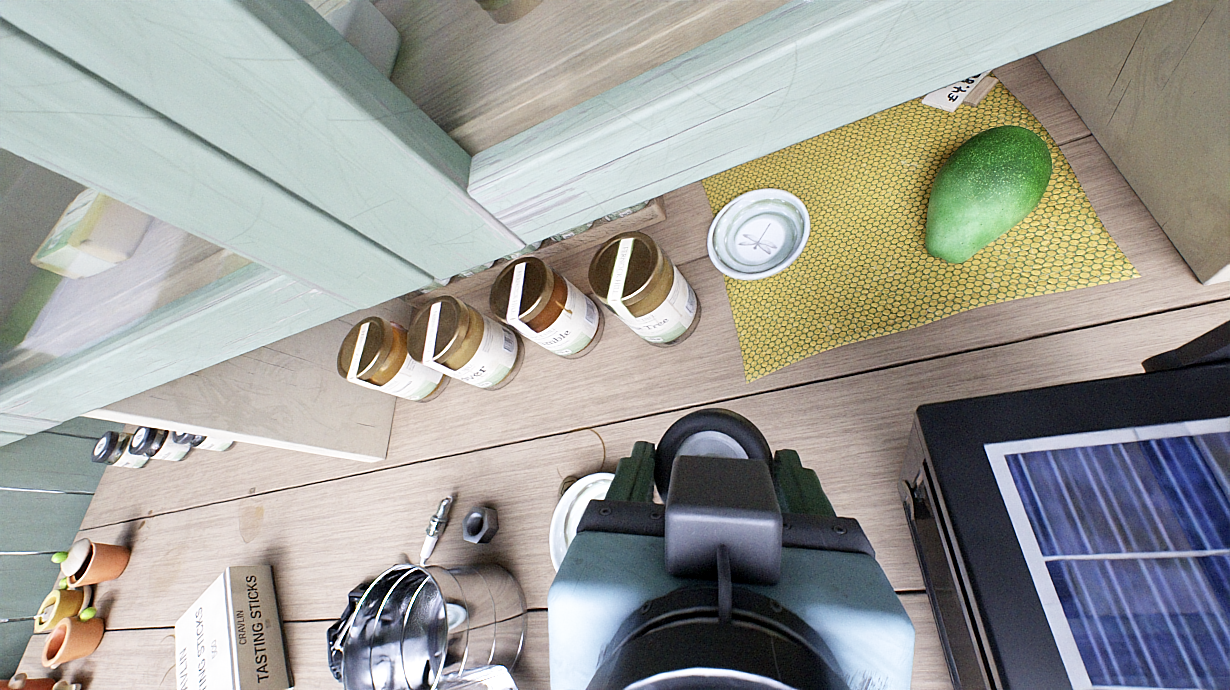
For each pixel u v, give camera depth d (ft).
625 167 0.488
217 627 1.637
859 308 1.275
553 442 1.540
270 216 0.509
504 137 0.551
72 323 0.916
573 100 0.514
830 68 0.404
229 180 0.461
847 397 1.209
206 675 1.569
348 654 1.194
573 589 0.416
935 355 1.165
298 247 0.558
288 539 1.902
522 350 1.760
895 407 1.153
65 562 2.216
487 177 0.498
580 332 1.522
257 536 1.992
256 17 0.338
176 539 2.238
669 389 1.435
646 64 0.483
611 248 1.302
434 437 1.778
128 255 1.010
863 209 1.387
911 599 0.997
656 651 0.323
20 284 1.103
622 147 0.464
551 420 1.578
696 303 1.451
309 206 0.508
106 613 2.245
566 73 0.500
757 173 1.597
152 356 0.785
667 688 0.320
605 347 1.601
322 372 1.700
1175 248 1.040
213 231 0.524
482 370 1.595
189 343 0.754
